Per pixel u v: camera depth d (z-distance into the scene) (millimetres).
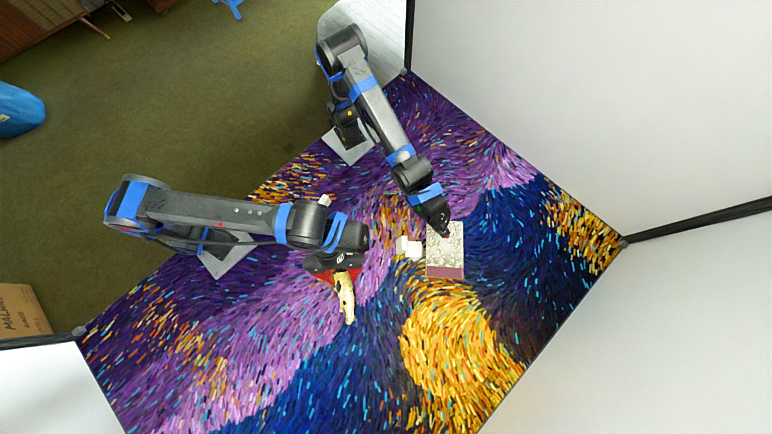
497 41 673
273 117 1938
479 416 678
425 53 889
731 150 486
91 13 2279
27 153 1880
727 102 447
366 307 760
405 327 743
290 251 811
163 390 706
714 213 572
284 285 781
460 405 686
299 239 413
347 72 495
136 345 739
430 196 561
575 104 638
